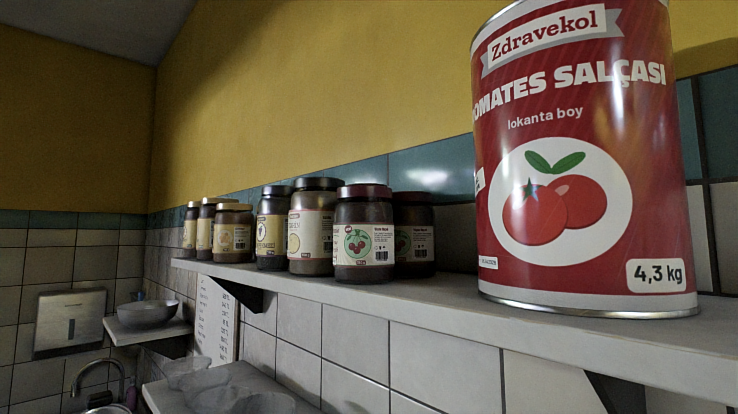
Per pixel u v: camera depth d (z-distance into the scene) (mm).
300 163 838
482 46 293
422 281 393
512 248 253
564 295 226
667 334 181
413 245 415
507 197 259
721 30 309
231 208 670
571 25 239
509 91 263
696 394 155
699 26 320
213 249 670
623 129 225
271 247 508
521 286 246
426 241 421
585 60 234
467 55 505
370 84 663
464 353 472
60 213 1947
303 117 843
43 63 1953
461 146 498
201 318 1262
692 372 157
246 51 1151
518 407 414
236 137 1164
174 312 1373
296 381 779
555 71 241
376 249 366
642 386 322
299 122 856
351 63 713
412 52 587
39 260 1875
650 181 222
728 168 298
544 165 240
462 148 497
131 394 1933
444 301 273
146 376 1906
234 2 1272
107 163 2111
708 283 302
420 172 552
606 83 229
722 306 252
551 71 242
